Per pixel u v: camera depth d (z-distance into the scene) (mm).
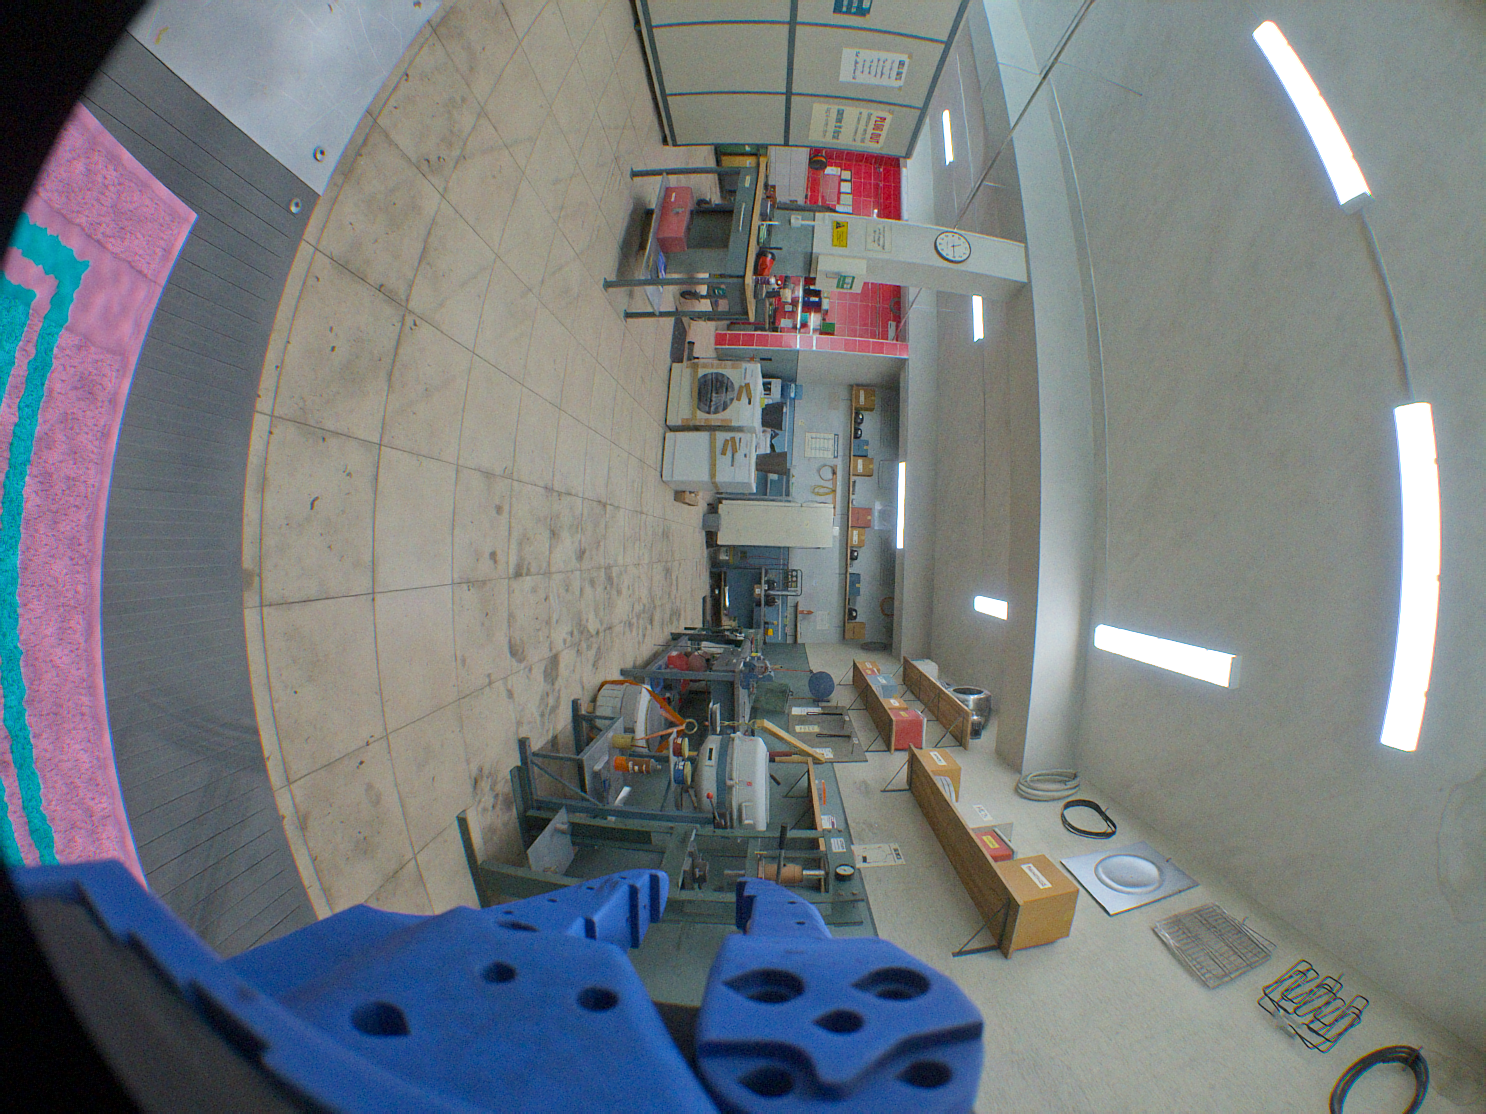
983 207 5077
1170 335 2411
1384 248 949
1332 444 1425
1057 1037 1086
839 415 8490
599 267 2348
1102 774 2999
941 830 2452
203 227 55
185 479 84
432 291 1063
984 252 3267
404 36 110
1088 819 2599
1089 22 2279
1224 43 1259
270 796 122
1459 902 541
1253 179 1511
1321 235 1241
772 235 3072
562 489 2289
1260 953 1185
